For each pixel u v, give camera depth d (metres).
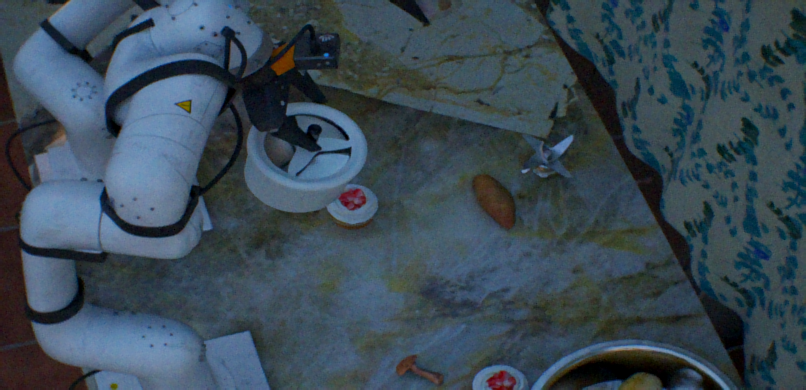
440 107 1.936
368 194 1.801
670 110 1.734
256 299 1.759
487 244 1.811
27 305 1.385
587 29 1.931
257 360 1.699
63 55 1.624
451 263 1.794
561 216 1.838
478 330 1.740
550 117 1.930
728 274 1.691
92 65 1.968
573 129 1.919
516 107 1.938
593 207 1.847
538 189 1.861
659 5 1.666
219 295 1.761
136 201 1.230
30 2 2.035
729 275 1.691
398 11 2.034
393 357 1.716
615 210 1.845
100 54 1.980
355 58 1.982
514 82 1.963
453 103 1.940
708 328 1.746
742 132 1.523
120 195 1.232
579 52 1.995
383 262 1.793
